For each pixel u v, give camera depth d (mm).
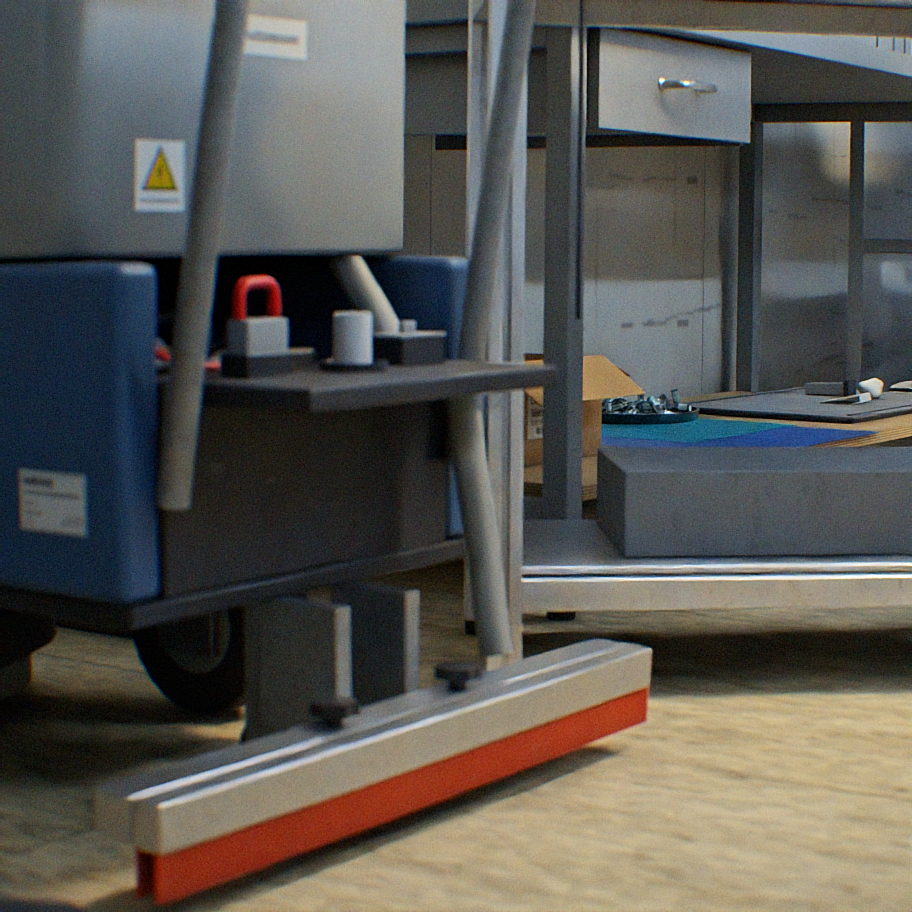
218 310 2134
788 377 4836
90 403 1621
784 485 2382
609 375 3110
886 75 3558
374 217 1981
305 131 1881
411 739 1737
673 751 2080
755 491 2378
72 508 1643
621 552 2393
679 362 4381
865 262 5171
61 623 2661
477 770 1834
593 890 1628
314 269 2061
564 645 2613
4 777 1915
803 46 3202
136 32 1679
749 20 2619
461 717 1798
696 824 1818
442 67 2862
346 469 1860
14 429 1672
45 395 1648
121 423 1611
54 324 1635
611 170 4090
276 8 1831
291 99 1860
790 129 4760
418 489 1957
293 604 1776
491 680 1911
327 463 1836
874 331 5247
